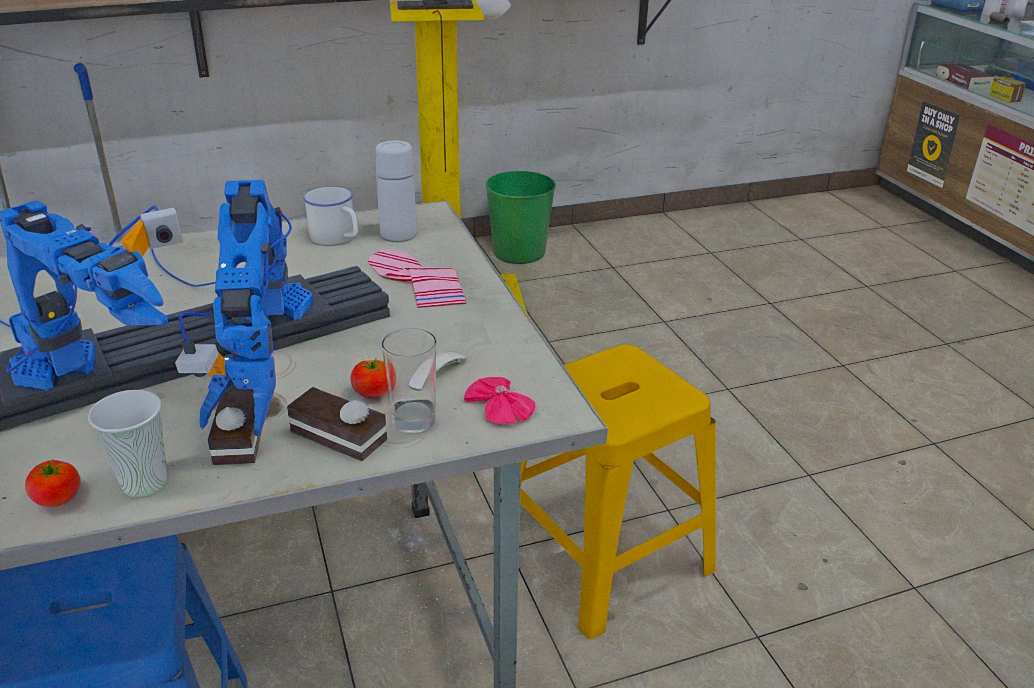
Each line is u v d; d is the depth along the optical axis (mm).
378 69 2954
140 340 1268
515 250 3171
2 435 1140
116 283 871
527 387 1256
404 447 1137
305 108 2939
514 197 3039
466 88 3091
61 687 1175
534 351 1336
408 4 2325
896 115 3706
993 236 3329
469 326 1394
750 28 3341
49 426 1158
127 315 894
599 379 1794
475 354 1326
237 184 1128
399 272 1521
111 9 2280
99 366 1198
